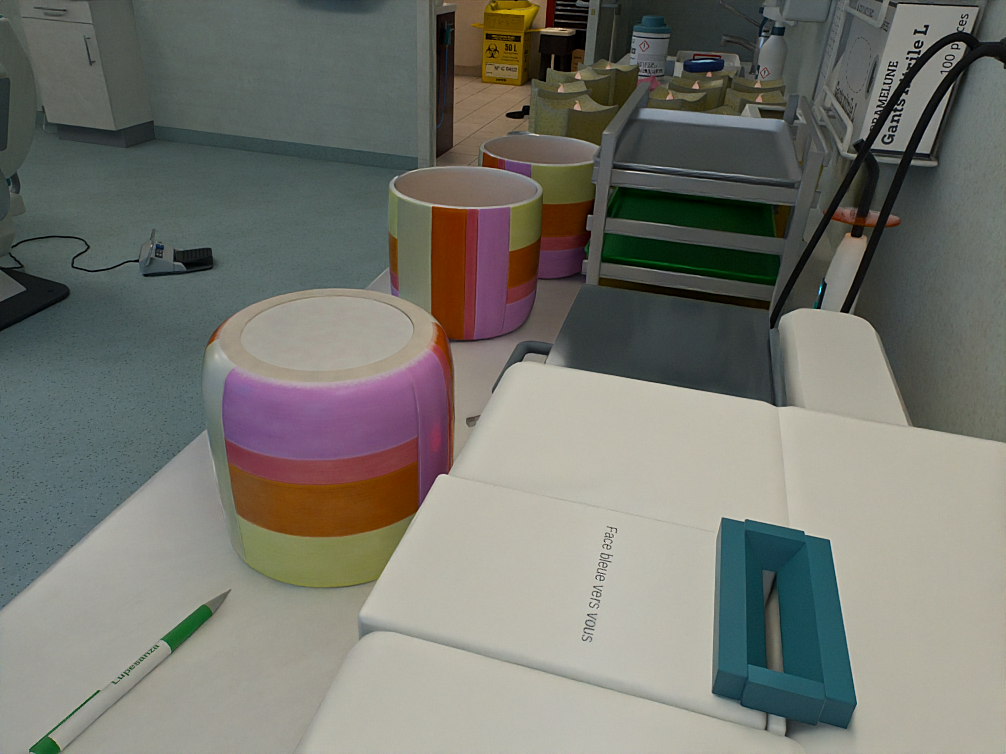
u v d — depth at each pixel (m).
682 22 3.917
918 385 0.643
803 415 0.267
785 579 0.194
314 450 0.442
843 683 0.160
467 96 7.040
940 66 0.656
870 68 0.707
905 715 0.163
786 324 0.501
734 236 0.679
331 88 4.599
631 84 1.695
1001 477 0.240
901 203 0.798
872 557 0.205
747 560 0.192
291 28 4.495
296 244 3.500
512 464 0.235
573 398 0.271
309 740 0.154
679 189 0.673
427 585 0.189
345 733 0.154
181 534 0.539
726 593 0.181
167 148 4.896
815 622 0.174
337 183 4.390
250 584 0.500
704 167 0.737
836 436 0.257
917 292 0.691
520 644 0.175
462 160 4.981
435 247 0.754
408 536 0.204
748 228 0.864
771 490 0.229
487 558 0.198
